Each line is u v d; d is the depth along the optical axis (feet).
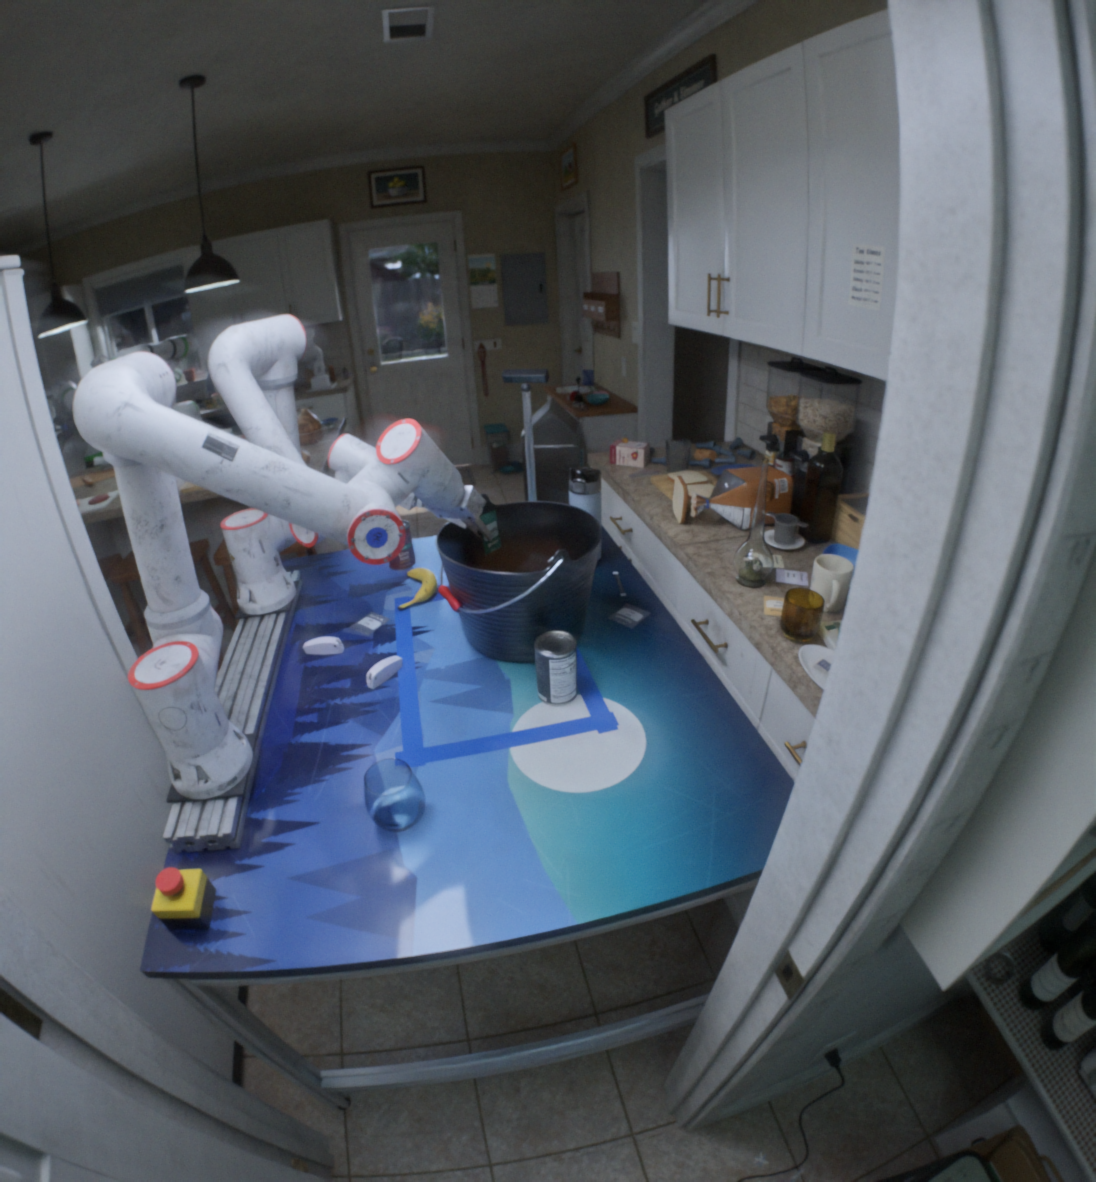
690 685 3.454
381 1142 3.061
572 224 13.487
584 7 5.120
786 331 4.179
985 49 0.489
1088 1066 1.527
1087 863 1.136
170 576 2.601
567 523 4.117
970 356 0.777
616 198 9.529
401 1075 3.088
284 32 4.780
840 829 1.332
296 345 3.763
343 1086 2.959
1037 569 0.777
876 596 1.185
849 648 1.305
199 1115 1.788
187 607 2.718
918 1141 2.498
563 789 2.822
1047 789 0.934
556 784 2.853
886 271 2.986
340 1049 3.742
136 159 7.824
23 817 2.100
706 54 5.464
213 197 11.445
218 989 2.217
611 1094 3.411
